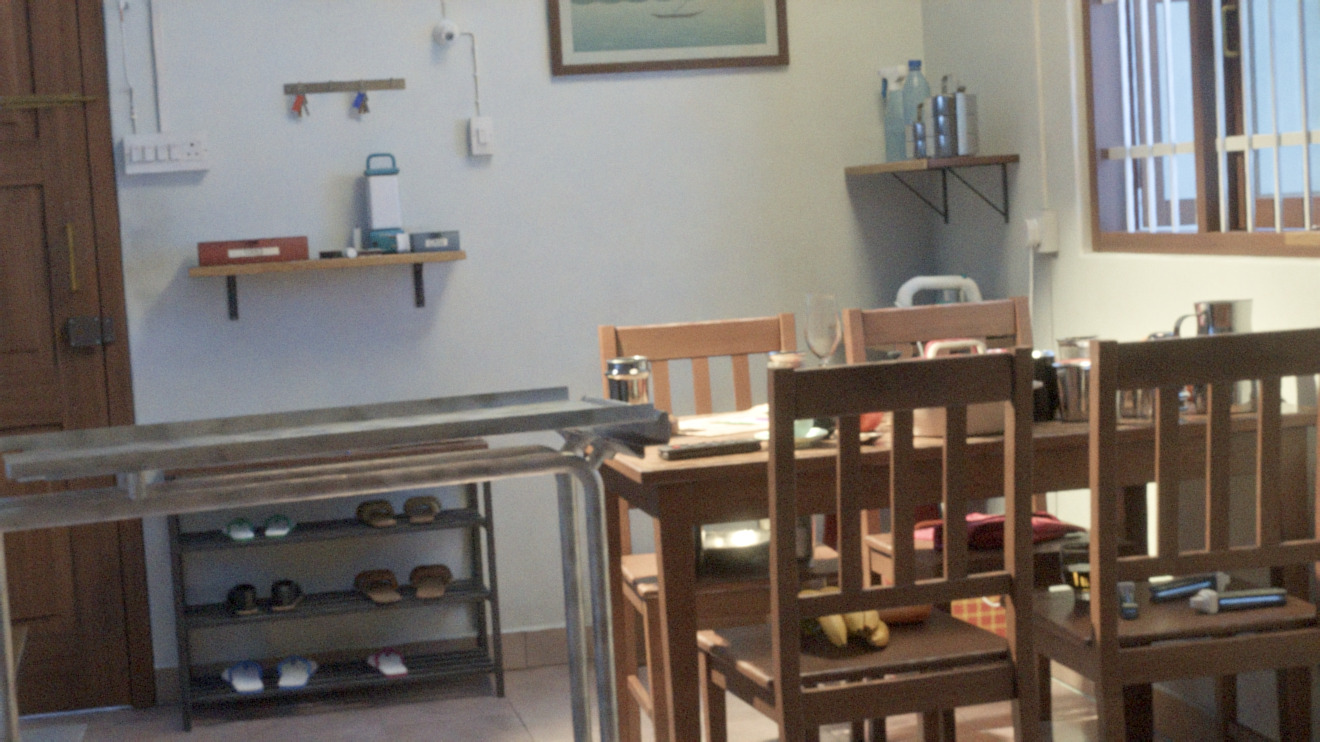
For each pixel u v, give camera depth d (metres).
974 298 4.992
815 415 3.062
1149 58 4.546
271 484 2.498
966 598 3.188
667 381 4.365
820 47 5.463
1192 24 4.093
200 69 5.139
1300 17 3.730
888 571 4.303
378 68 5.229
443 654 5.301
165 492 2.561
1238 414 3.576
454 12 5.260
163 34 5.116
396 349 5.280
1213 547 3.284
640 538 5.440
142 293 5.142
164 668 5.200
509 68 5.297
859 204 5.510
